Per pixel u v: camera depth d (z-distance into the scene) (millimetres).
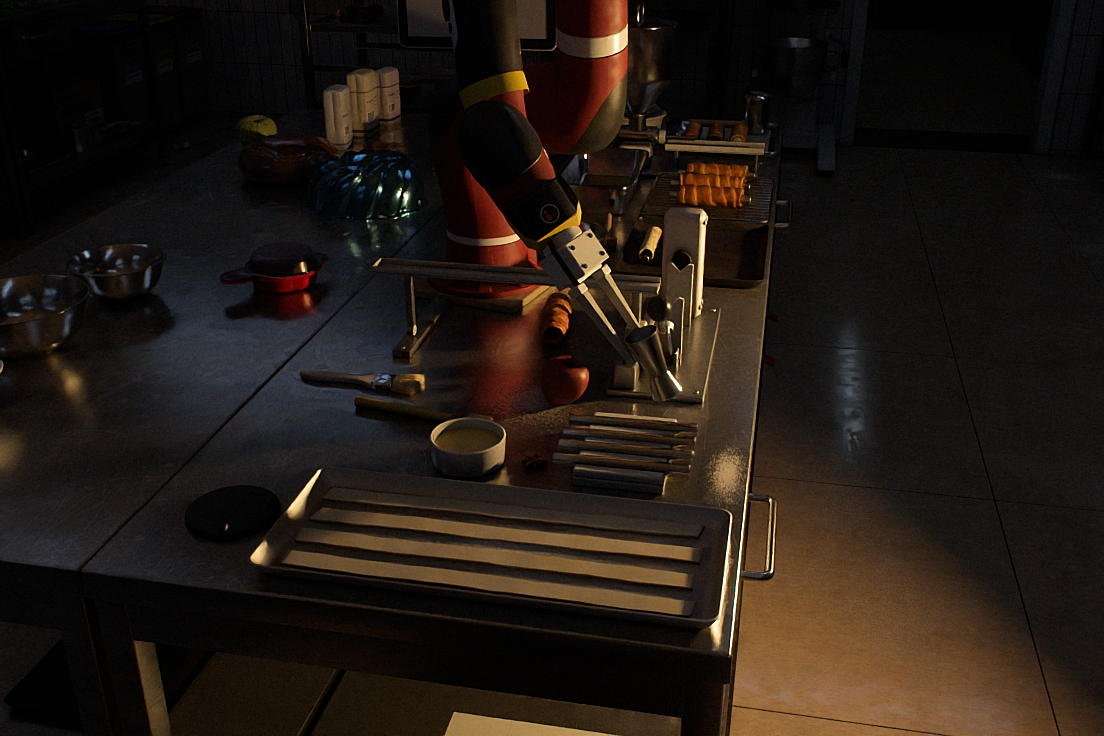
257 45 6779
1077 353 3758
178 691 1979
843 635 2431
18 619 1274
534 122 1705
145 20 5629
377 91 3062
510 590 1165
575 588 1168
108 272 1979
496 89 1475
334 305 1900
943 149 6228
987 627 2455
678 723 1910
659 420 1473
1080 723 2188
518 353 1721
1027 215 5135
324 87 6800
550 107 1695
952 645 2400
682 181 2397
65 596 1242
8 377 1648
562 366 1533
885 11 10395
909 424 3306
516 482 1375
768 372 3631
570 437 1442
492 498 1329
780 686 2285
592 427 1456
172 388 1614
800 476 3038
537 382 1629
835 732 2167
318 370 1646
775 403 3431
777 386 3538
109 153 5427
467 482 1338
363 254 2133
